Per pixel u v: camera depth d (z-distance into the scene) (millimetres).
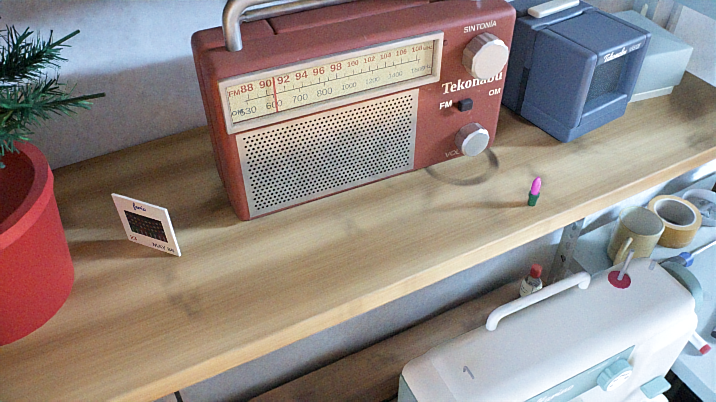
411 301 986
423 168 531
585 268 1028
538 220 478
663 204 1099
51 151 531
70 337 397
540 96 552
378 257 450
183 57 537
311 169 465
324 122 441
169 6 502
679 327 673
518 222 477
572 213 492
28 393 365
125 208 439
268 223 480
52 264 393
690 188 1186
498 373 605
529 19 540
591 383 664
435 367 616
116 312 413
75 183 523
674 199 1090
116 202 438
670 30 843
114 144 557
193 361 383
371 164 489
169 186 517
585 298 676
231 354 390
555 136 556
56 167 543
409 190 509
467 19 440
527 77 559
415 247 458
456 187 511
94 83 512
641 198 1166
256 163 438
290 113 417
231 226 478
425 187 511
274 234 471
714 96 620
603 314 658
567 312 662
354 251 456
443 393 593
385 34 419
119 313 413
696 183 1197
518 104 582
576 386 645
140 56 517
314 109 424
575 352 624
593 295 679
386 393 897
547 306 670
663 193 1202
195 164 541
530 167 530
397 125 474
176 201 502
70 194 511
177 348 390
